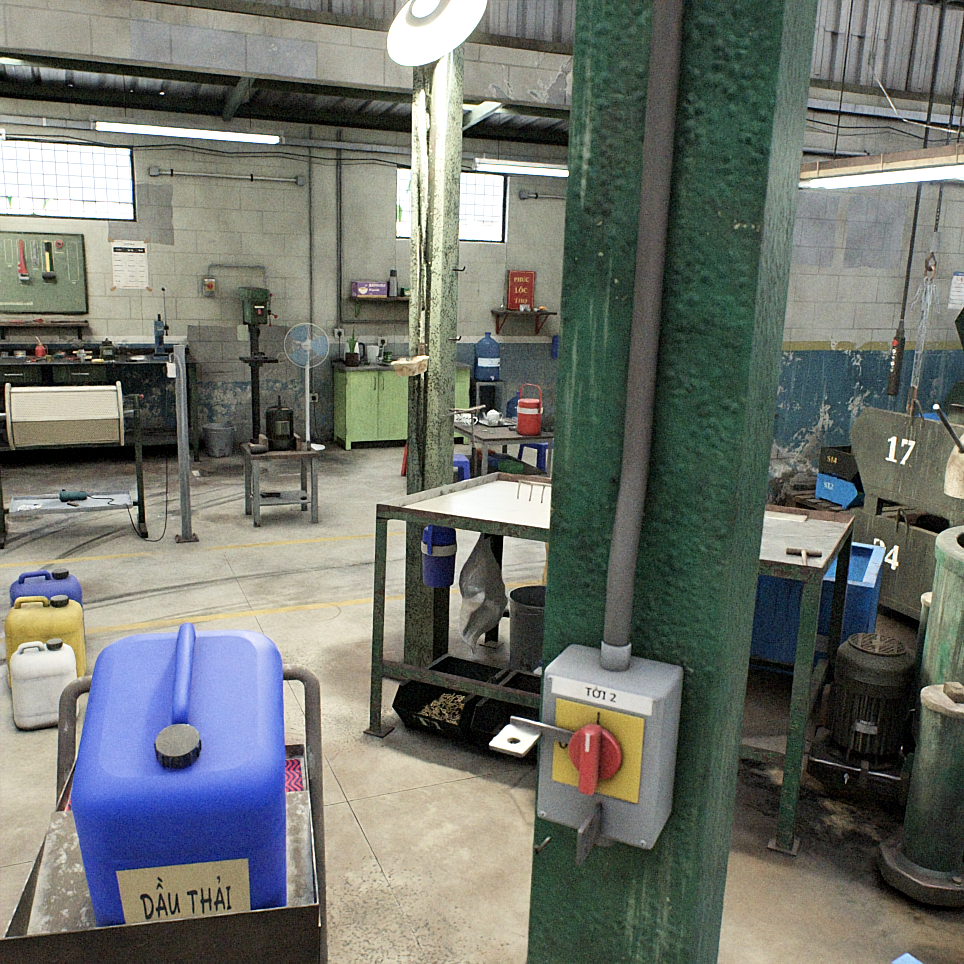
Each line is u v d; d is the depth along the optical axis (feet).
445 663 13.270
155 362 26.822
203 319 29.147
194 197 28.269
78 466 26.710
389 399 30.343
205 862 5.249
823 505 23.153
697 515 2.710
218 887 5.403
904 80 23.801
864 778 10.481
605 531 2.843
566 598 2.943
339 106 28.914
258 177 28.755
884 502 23.666
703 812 2.887
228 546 19.918
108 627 15.456
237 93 25.669
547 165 27.003
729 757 3.171
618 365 2.726
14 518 21.424
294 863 6.718
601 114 2.609
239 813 5.064
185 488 19.897
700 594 2.752
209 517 22.042
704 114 2.493
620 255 2.662
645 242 2.539
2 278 26.778
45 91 26.482
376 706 12.242
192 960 5.745
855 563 15.135
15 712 12.007
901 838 9.897
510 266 32.619
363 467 27.806
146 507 22.712
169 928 5.511
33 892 6.294
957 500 15.198
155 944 5.577
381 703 12.216
